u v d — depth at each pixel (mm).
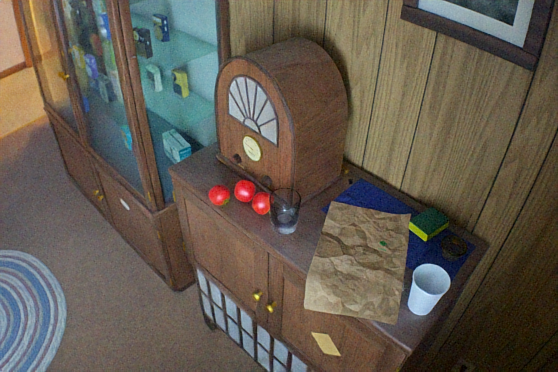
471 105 1028
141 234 2023
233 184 1337
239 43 1560
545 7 751
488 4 860
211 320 1942
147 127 1485
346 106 1186
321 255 1130
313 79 1105
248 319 1606
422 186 1269
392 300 1022
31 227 2477
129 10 1209
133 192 1784
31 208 2605
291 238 1175
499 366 1351
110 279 2219
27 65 4151
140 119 1446
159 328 2012
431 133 1158
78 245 2390
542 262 1061
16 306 2033
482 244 1157
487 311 1291
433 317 984
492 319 1289
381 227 1205
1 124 3358
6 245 2357
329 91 1133
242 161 1333
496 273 1201
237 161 1322
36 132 3256
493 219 1131
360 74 1240
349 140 1401
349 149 1420
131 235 2174
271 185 1268
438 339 1533
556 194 950
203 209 1350
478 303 1307
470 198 1159
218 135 1364
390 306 1009
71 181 2809
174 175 1382
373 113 1276
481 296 1285
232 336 1852
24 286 2134
